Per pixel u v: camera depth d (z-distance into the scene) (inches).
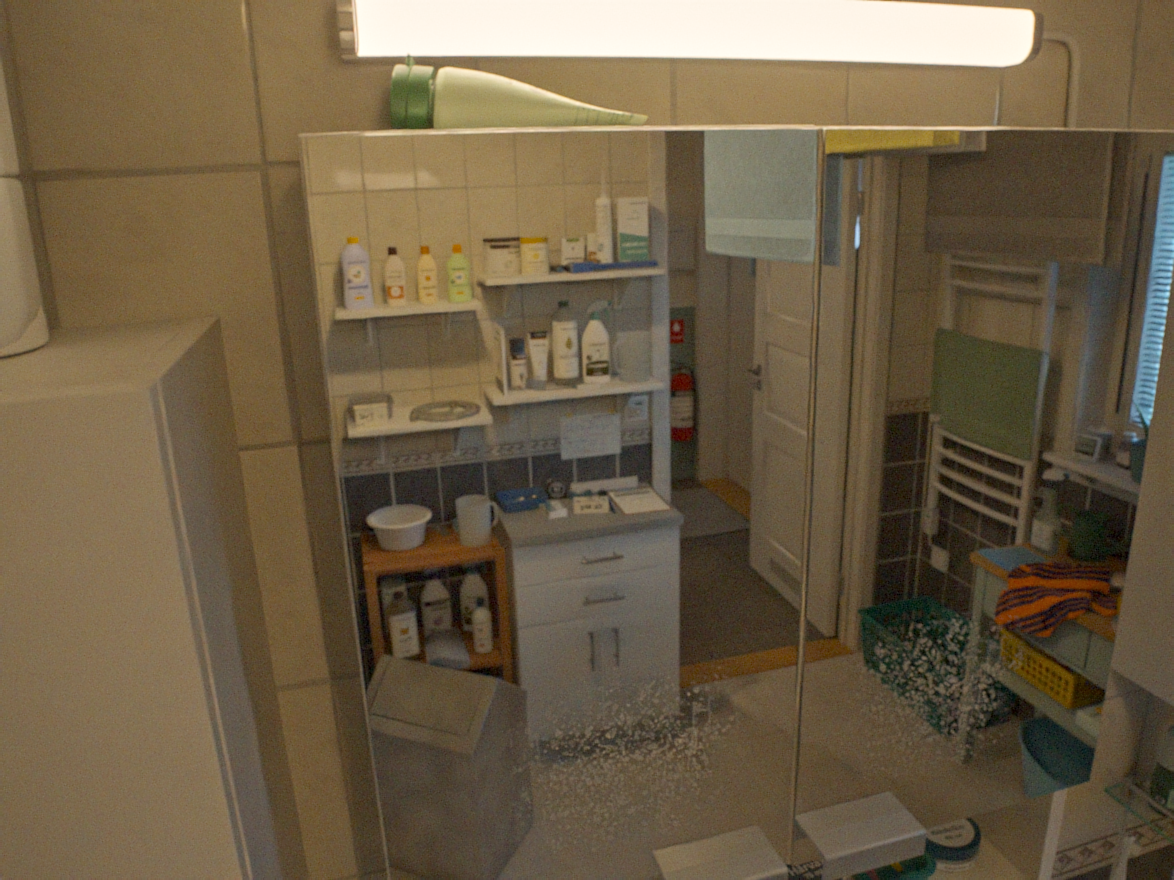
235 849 17.65
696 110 26.18
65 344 19.98
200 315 23.87
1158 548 34.61
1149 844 42.47
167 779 16.83
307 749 28.19
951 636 25.48
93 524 15.20
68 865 16.73
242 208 23.45
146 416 14.99
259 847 20.13
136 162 22.42
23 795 16.11
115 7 21.33
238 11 22.13
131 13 21.47
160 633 16.04
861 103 27.57
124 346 19.27
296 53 22.79
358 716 28.37
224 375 23.74
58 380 15.62
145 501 15.35
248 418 24.95
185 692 16.47
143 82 21.97
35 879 16.61
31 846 16.41
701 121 26.31
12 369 16.98
